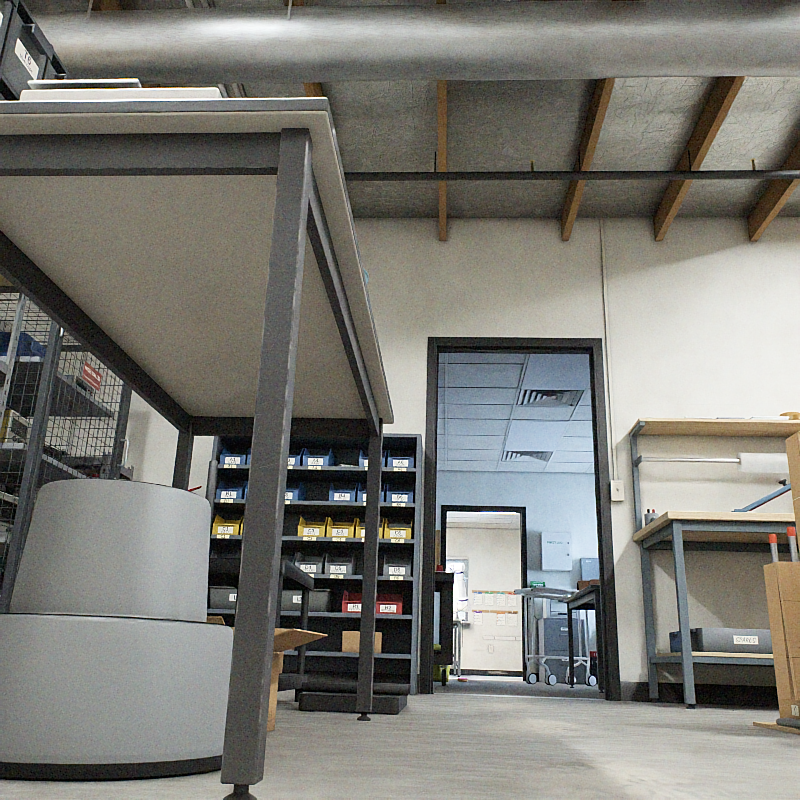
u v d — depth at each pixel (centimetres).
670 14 315.7
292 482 477.5
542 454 953.1
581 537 1005.7
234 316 176.1
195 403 237.6
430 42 322.5
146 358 202.9
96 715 101.6
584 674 896.2
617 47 319.2
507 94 413.7
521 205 512.6
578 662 821.9
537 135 444.7
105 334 187.3
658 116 426.2
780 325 492.1
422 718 235.6
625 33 316.9
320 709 249.4
